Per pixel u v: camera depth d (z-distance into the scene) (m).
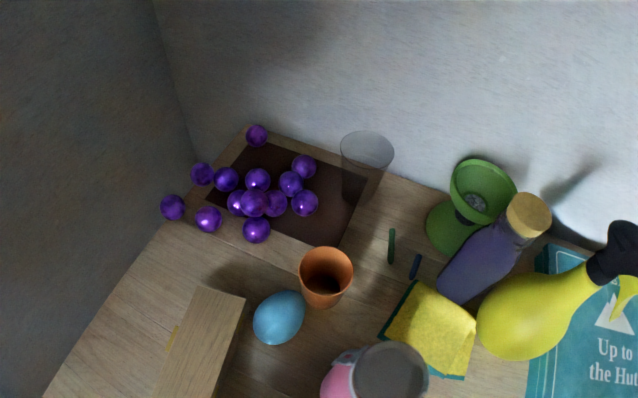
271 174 0.578
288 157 0.605
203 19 0.527
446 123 0.485
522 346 0.313
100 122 0.541
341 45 0.465
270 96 0.606
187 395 0.321
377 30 0.423
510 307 0.329
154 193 0.772
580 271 0.256
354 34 0.442
